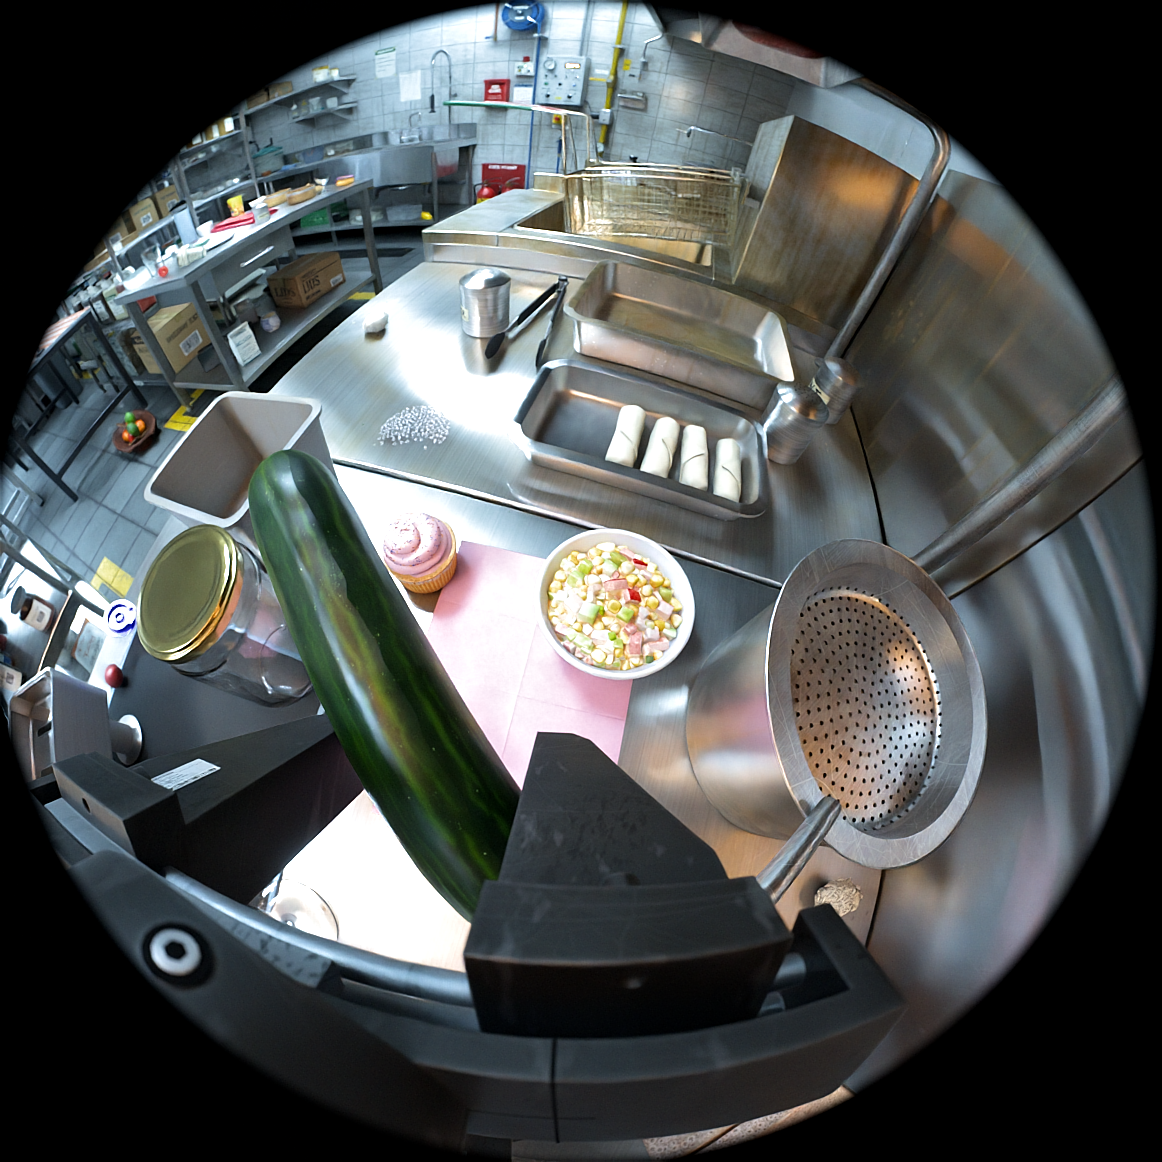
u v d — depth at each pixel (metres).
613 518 0.381
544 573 0.298
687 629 0.290
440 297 0.555
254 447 0.345
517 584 0.341
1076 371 0.132
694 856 0.054
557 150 1.986
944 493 0.320
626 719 0.301
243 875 0.051
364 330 0.499
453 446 0.402
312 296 1.536
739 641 0.261
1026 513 0.204
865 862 0.143
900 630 0.246
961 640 0.209
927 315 0.339
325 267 1.495
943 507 0.320
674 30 0.953
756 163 0.487
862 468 0.477
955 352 0.294
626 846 0.058
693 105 1.510
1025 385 0.196
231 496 0.338
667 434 0.408
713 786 0.257
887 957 0.185
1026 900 0.101
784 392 0.386
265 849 0.061
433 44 1.150
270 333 1.426
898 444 0.414
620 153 2.013
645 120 1.714
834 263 0.450
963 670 0.203
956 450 0.302
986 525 0.228
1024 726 0.169
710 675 0.284
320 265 1.457
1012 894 0.115
